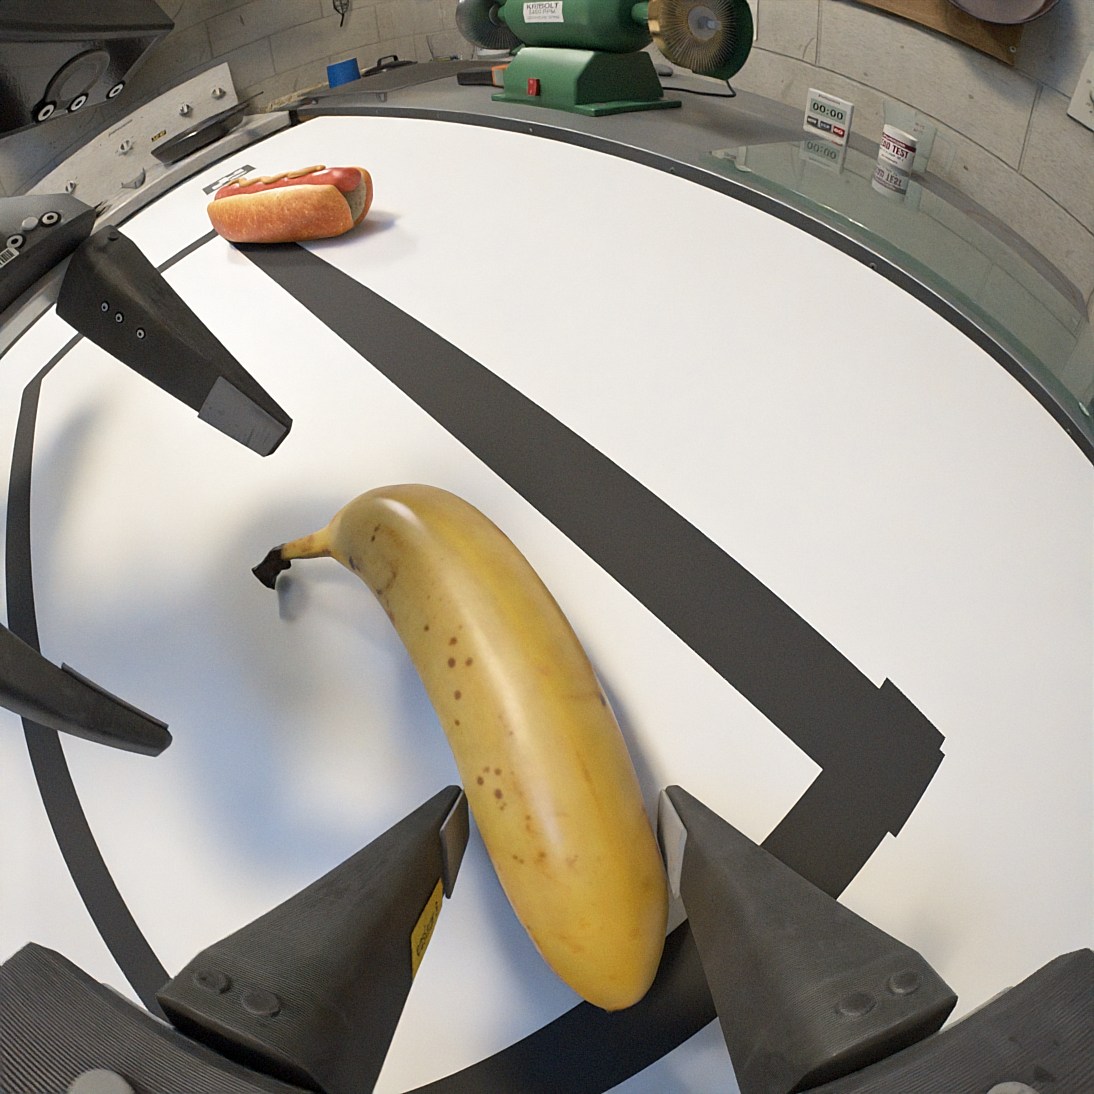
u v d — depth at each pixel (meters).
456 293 0.229
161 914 0.097
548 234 0.257
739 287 0.227
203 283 0.273
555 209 0.275
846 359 0.200
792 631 0.141
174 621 0.150
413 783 0.125
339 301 0.234
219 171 0.481
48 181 0.578
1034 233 0.401
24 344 0.324
